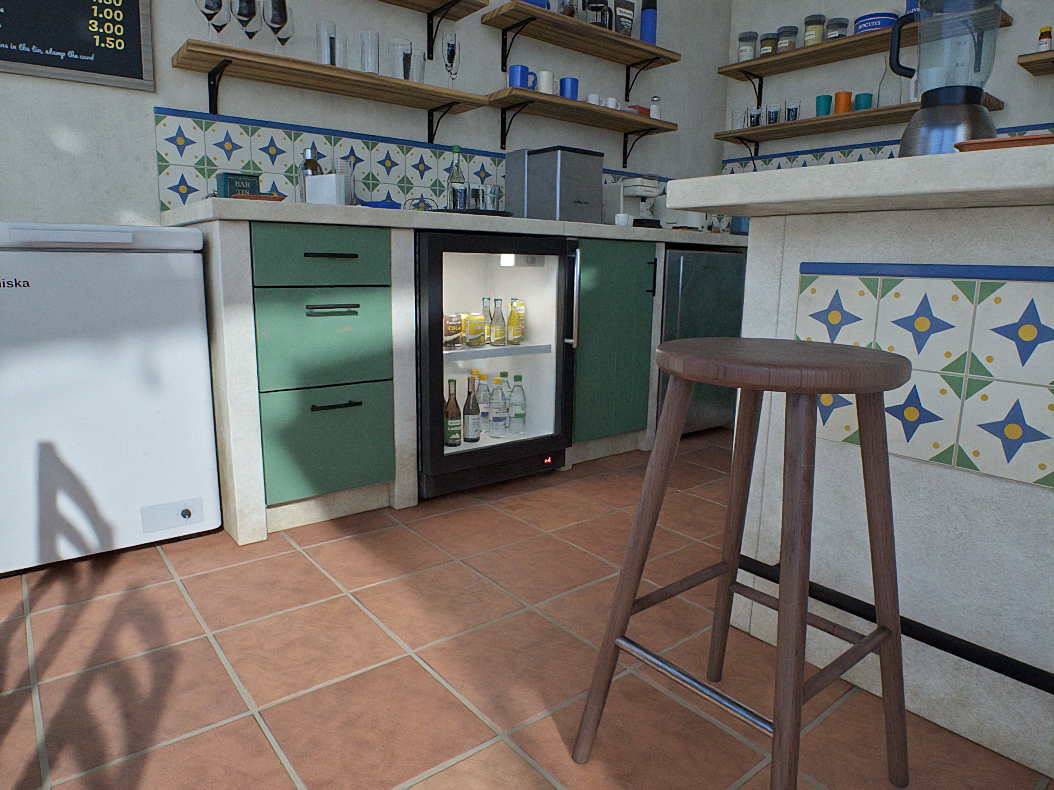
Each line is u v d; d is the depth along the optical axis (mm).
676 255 2749
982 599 1051
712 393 3057
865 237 1140
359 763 1025
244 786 969
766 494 1346
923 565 1119
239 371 1736
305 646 1342
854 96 3218
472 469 2226
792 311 1261
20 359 1482
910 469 1121
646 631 1426
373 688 1213
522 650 1346
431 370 2028
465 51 2689
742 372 766
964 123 1145
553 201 2510
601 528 1990
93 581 1583
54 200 1917
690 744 1081
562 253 2282
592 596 1576
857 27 2981
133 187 2040
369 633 1397
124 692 1175
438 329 2021
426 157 2643
